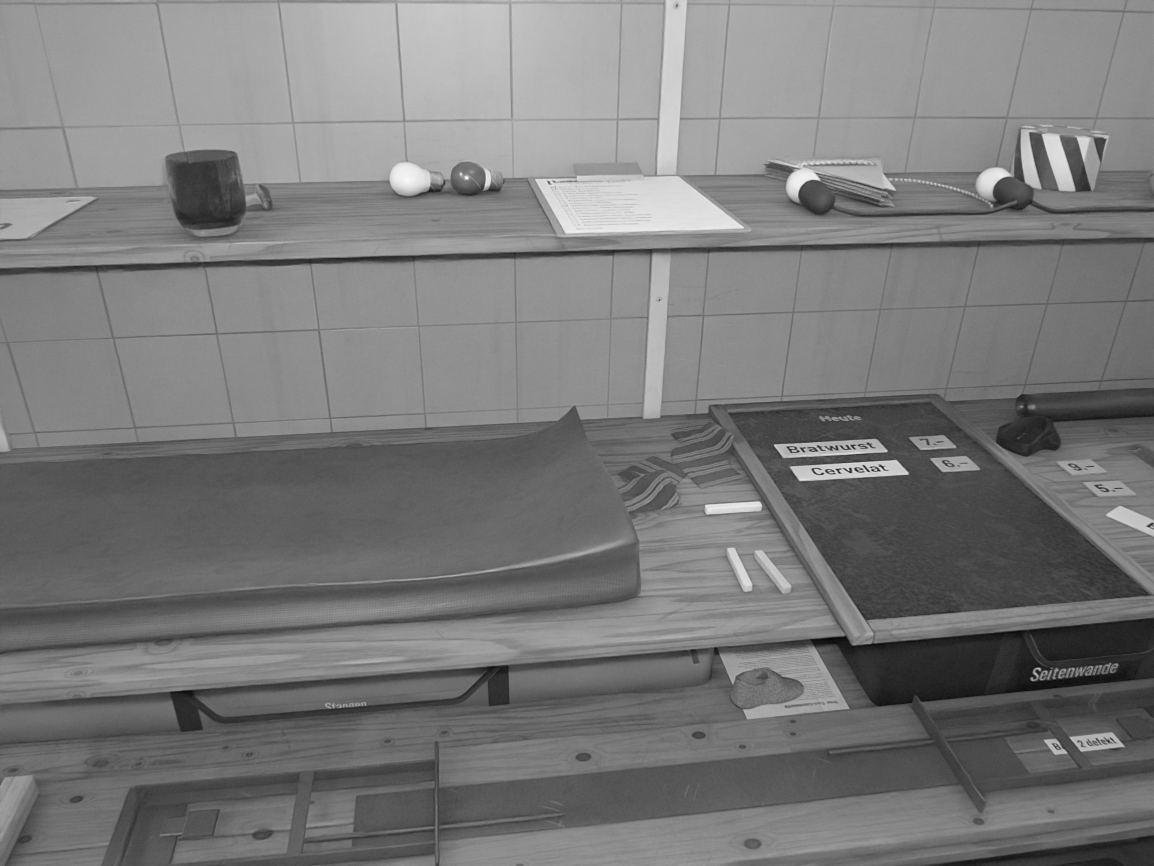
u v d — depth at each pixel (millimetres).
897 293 1453
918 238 1068
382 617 1001
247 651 968
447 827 1213
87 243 960
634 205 1117
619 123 1269
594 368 1445
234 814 1240
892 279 1440
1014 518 1204
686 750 1353
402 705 1388
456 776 1305
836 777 1305
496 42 1198
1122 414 1495
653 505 1236
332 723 1432
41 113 1164
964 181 1302
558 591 1019
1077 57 1310
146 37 1139
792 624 1018
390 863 1174
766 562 1107
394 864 1173
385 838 1205
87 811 1239
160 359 1342
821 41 1252
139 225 1029
